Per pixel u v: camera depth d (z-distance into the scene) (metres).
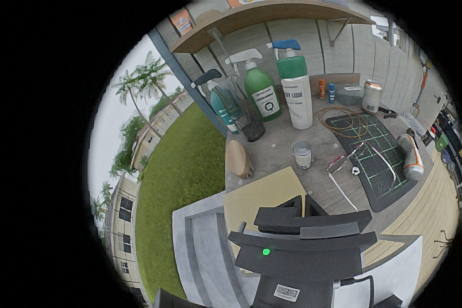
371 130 0.225
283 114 0.357
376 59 0.181
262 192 0.224
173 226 0.952
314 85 0.340
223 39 0.128
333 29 0.112
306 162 0.210
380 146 0.197
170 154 2.216
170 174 1.523
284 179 0.224
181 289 0.403
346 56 0.225
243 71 0.264
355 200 0.174
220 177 0.991
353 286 0.119
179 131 3.068
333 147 0.242
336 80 0.320
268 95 0.275
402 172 0.146
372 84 0.162
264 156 0.288
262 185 0.233
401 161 0.156
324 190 0.204
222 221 1.049
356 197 0.175
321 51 0.227
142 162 4.169
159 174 2.001
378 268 0.116
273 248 0.053
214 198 0.942
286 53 0.179
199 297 0.389
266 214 0.077
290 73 0.155
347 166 0.210
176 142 2.413
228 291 0.540
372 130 0.224
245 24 0.091
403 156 0.157
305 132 0.288
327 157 0.235
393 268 0.085
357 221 0.051
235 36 0.134
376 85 0.155
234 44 0.161
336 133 0.253
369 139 0.216
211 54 0.163
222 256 0.761
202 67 0.190
